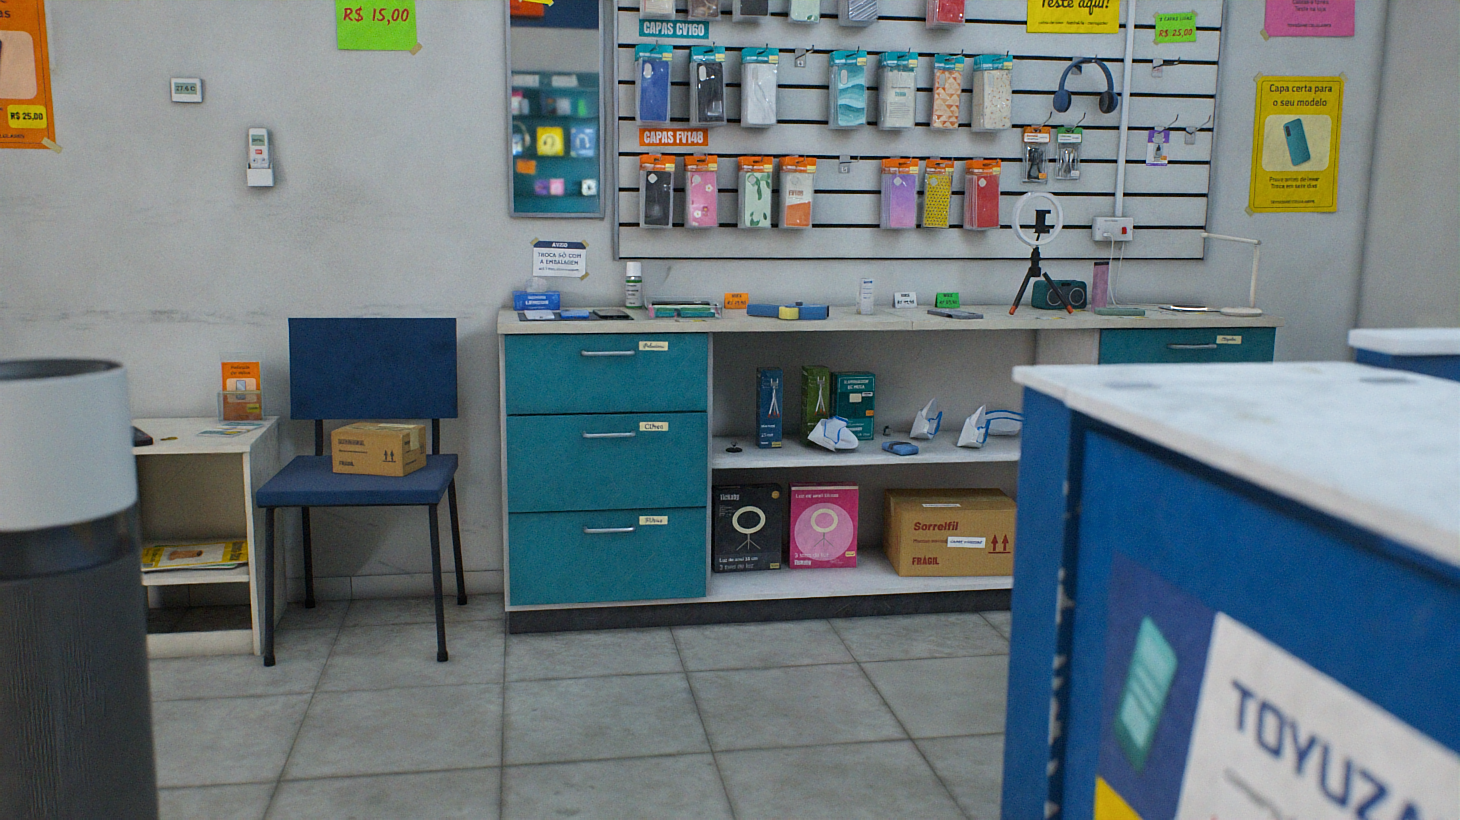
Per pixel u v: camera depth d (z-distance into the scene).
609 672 3.100
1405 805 1.086
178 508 3.449
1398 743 1.093
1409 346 1.845
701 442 3.278
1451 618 1.029
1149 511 1.521
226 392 3.372
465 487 3.628
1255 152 3.858
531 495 3.227
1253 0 3.773
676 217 3.576
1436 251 3.663
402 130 3.427
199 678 3.036
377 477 3.181
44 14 3.228
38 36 3.235
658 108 3.415
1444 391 1.665
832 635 3.372
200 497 3.454
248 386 3.381
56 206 3.314
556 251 3.552
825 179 3.629
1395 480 1.147
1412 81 3.748
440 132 3.444
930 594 3.544
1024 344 3.830
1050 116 3.603
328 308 3.476
